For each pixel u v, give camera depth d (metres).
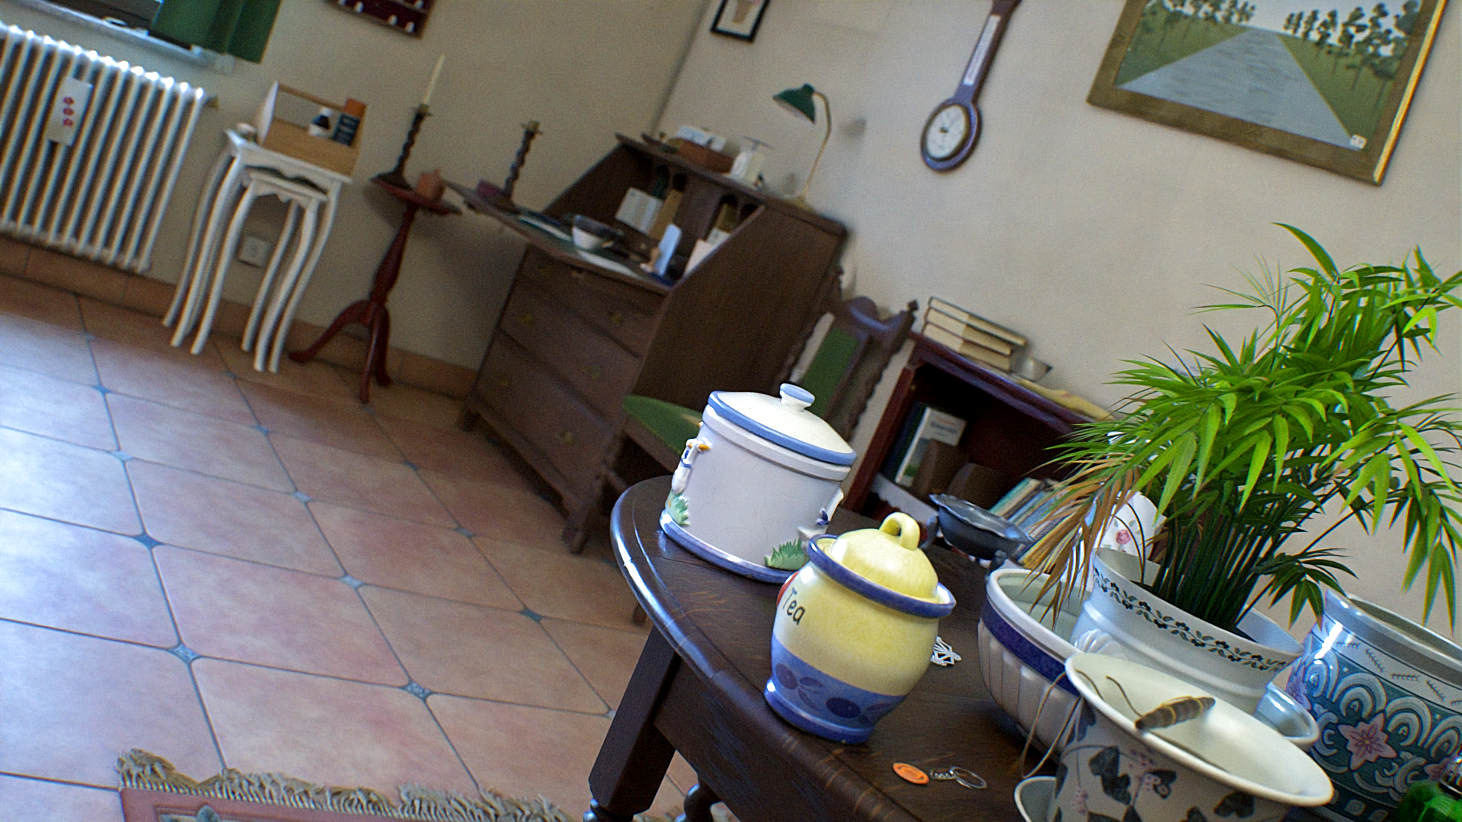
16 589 2.134
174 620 2.305
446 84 4.402
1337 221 2.599
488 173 4.586
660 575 1.177
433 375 4.730
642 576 1.176
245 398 3.747
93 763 1.774
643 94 4.775
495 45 4.439
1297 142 2.695
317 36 4.129
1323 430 1.016
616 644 3.127
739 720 1.097
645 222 4.281
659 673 1.187
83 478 2.707
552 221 4.102
